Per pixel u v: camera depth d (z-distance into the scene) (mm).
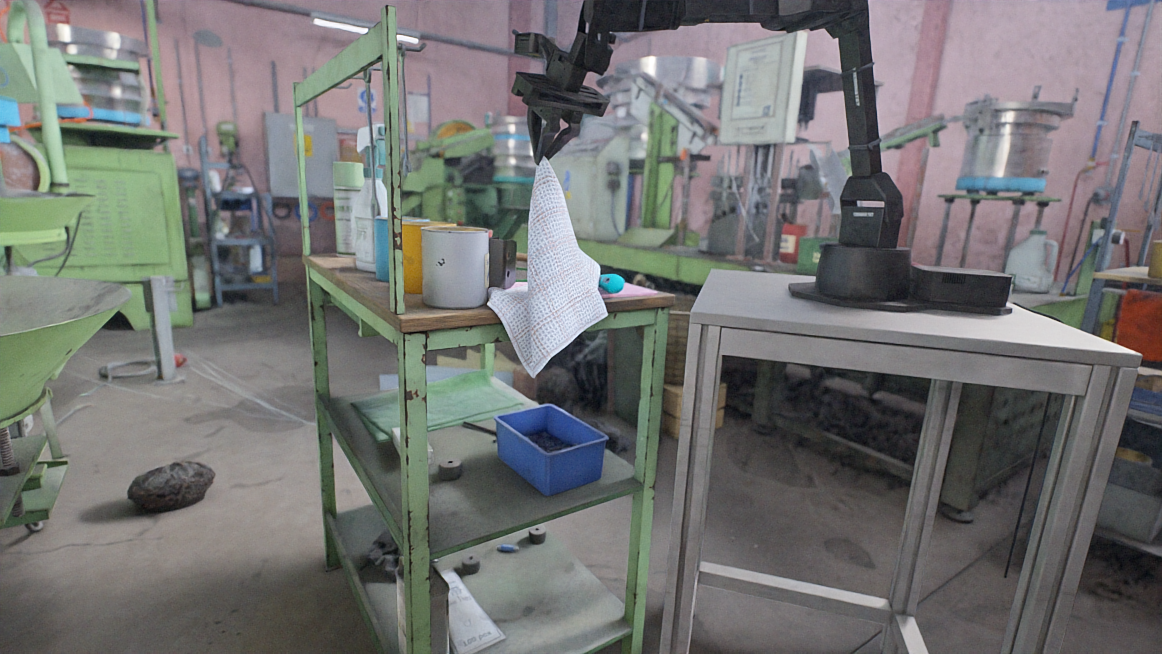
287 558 1474
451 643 1034
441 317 735
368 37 711
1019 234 4118
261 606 1305
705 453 761
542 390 2384
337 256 1262
